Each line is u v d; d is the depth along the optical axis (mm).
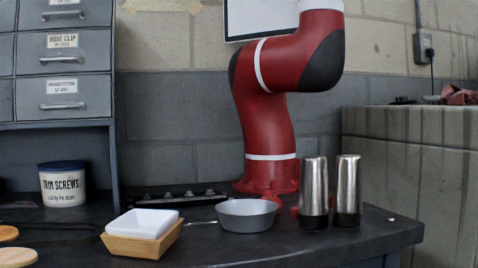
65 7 703
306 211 632
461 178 721
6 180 927
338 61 803
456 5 1424
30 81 690
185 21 1085
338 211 636
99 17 726
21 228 630
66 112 716
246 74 899
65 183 800
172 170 1095
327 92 1233
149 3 1048
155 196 880
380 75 1298
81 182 837
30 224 630
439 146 796
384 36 1296
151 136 1073
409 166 896
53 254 522
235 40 1047
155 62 1066
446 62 1404
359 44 1263
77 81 719
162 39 1068
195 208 825
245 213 740
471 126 692
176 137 1094
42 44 693
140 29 1048
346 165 629
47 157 963
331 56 793
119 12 1027
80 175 833
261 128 971
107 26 737
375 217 698
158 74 1071
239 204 743
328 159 1244
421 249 837
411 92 1346
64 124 719
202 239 623
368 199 1070
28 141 945
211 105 1121
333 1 792
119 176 1051
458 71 1431
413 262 862
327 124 1238
